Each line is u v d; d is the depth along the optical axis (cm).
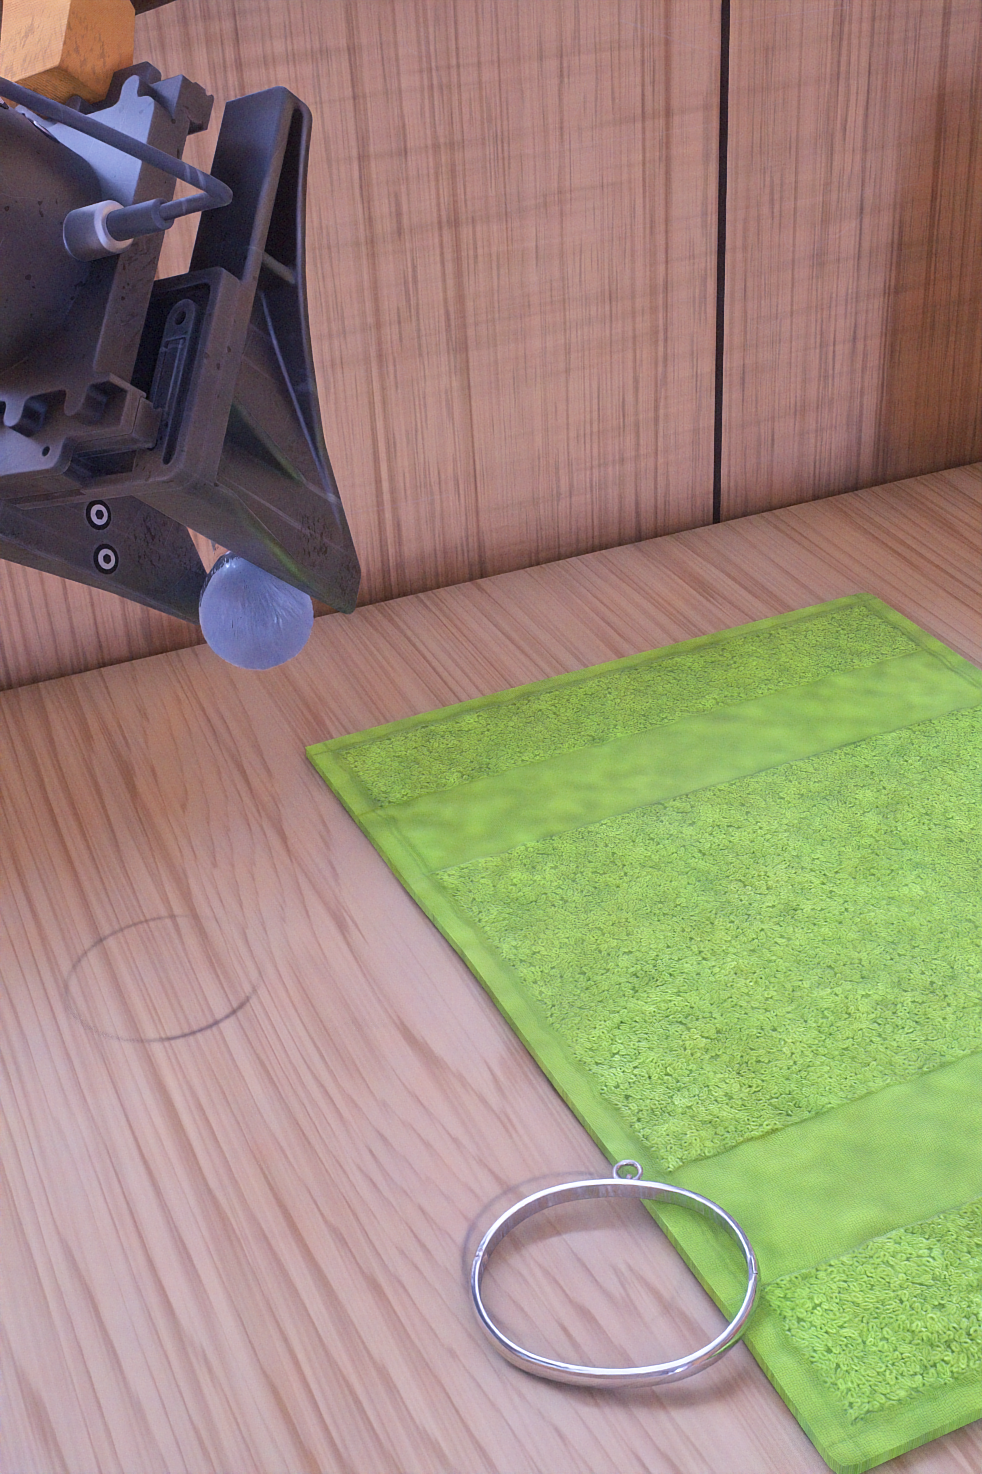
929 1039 48.3
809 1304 41.0
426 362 69.1
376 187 65.0
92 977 52.9
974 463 81.5
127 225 37.7
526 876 55.5
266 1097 48.2
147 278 39.2
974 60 72.5
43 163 38.3
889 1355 39.7
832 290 74.9
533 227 68.2
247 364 42.2
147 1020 51.2
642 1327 41.2
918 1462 37.9
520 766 60.9
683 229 70.8
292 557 43.0
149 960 53.5
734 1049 48.4
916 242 75.5
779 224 72.4
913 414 79.7
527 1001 50.4
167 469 38.3
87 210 38.2
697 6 66.7
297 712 65.4
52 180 38.4
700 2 66.7
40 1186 45.8
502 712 64.0
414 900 55.4
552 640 69.1
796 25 68.7
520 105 65.8
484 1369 40.4
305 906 55.4
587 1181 44.0
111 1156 46.6
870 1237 42.6
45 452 39.2
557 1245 43.4
